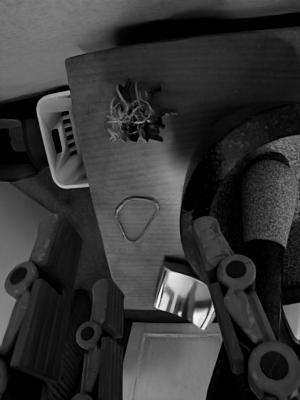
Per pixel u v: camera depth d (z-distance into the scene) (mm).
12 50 263
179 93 257
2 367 56
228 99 252
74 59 254
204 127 269
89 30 250
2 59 291
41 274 86
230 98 251
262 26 301
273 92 240
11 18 178
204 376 1207
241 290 83
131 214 330
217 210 198
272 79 235
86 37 276
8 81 468
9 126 976
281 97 241
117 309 134
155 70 250
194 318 348
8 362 61
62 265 93
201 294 327
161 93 260
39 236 98
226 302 80
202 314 336
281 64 227
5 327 749
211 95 253
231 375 117
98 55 249
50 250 89
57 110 947
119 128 240
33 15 180
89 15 204
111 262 372
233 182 207
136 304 406
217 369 127
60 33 240
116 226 342
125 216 333
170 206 317
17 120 880
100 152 299
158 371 1273
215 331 1475
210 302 321
